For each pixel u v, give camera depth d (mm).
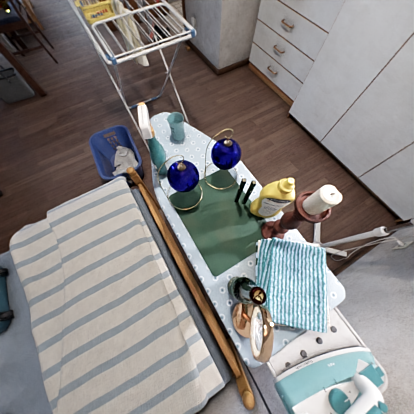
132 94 2083
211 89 2097
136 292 814
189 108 1988
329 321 449
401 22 951
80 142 1830
